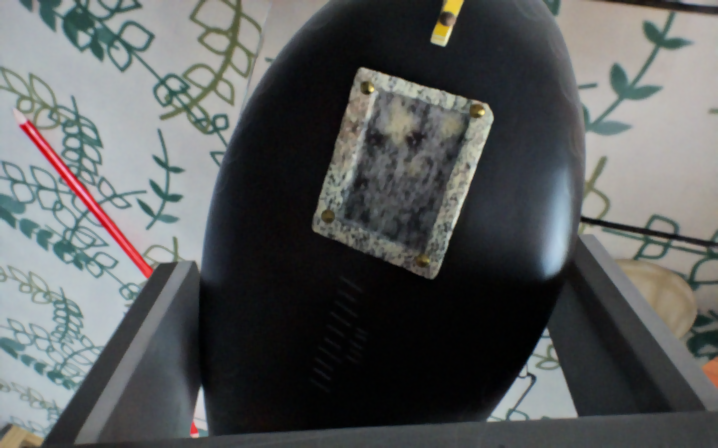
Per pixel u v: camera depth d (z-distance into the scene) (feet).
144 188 1.503
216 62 1.223
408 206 0.330
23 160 1.562
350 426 0.363
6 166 1.594
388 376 0.352
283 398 0.369
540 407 1.598
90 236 1.678
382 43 0.335
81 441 0.270
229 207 0.367
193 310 0.413
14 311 2.033
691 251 1.190
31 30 1.303
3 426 4.963
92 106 1.386
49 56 1.332
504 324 0.344
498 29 0.332
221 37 1.185
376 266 0.343
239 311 0.368
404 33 0.333
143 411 0.321
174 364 0.371
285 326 0.359
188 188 1.462
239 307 0.368
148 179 1.480
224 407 0.390
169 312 0.368
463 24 0.332
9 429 5.281
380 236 0.334
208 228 0.380
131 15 1.212
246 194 0.360
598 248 0.389
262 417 0.377
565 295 0.376
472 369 0.349
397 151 0.328
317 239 0.348
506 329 0.345
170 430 0.357
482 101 0.327
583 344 0.348
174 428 0.364
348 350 0.353
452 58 0.329
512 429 0.210
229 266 0.368
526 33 0.334
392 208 0.332
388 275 0.342
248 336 0.368
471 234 0.334
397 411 0.357
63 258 1.775
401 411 0.356
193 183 1.447
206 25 1.179
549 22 0.346
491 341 0.345
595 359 0.330
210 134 1.341
